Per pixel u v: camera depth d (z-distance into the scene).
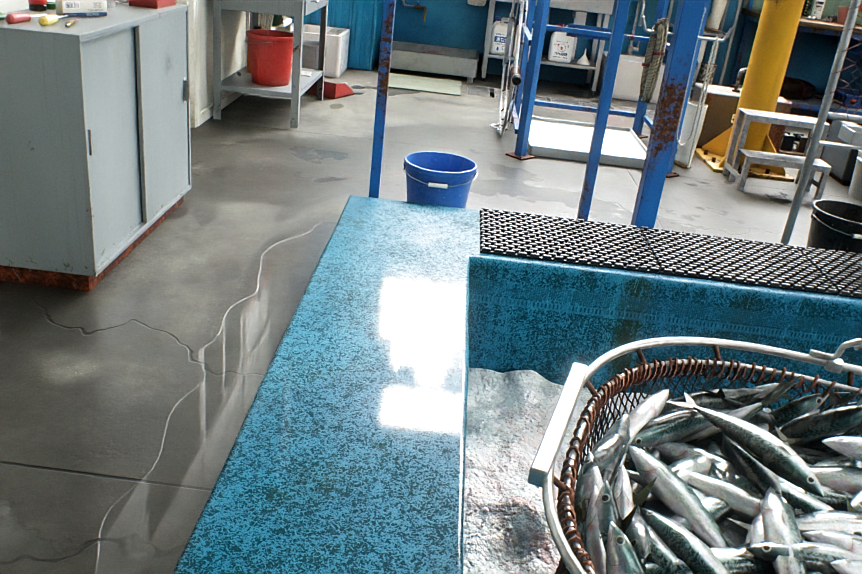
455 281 2.431
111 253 2.594
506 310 2.698
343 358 1.942
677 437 1.445
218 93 4.541
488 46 6.546
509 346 2.754
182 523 1.619
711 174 4.670
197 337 2.311
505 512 2.039
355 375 1.877
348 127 4.746
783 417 1.551
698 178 4.553
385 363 1.942
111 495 1.669
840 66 2.962
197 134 4.268
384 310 2.202
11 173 2.333
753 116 4.400
